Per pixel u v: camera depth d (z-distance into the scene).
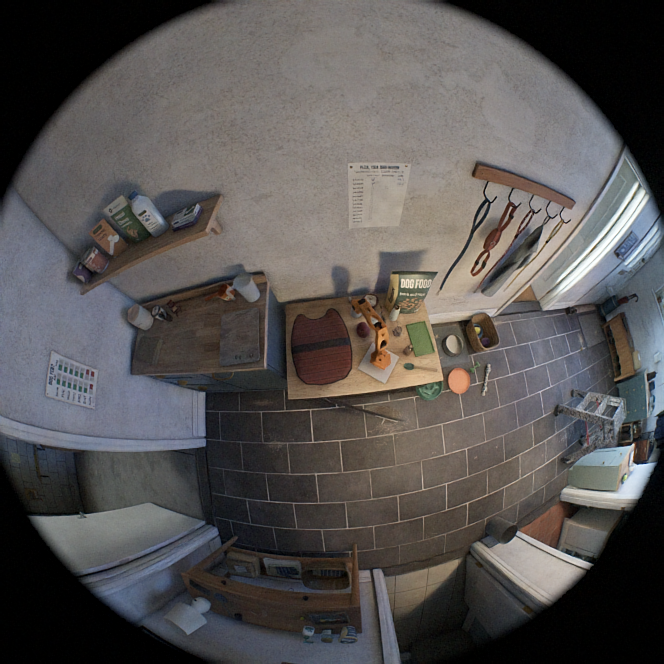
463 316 1.708
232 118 0.350
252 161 0.502
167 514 1.203
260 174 0.553
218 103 0.292
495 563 0.595
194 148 0.402
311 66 0.238
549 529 0.744
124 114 0.175
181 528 1.030
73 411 0.487
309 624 0.384
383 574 0.983
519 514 0.995
